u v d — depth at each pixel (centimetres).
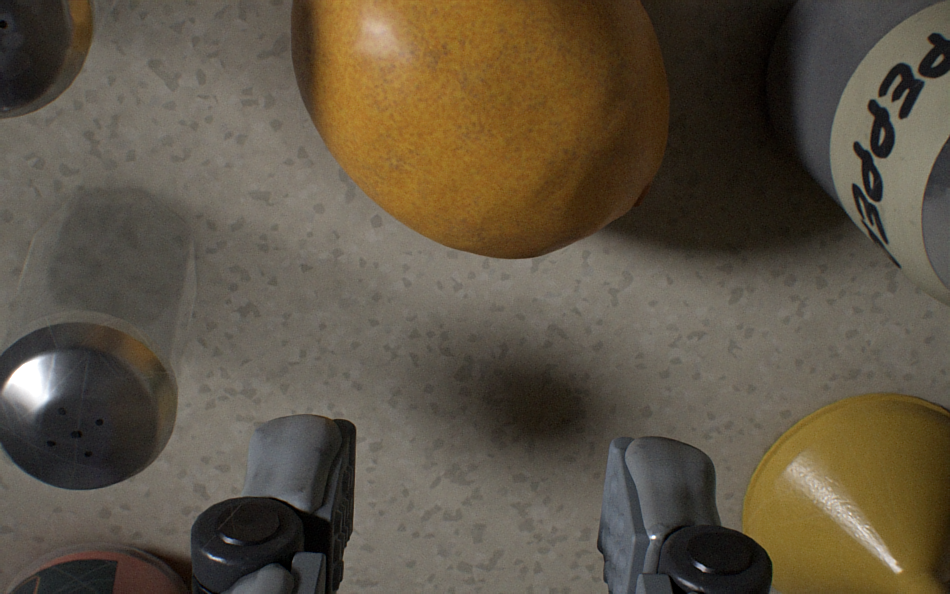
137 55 36.0
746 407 42.3
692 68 37.8
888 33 32.3
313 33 31.1
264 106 36.9
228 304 39.0
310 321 39.5
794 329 41.4
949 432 42.3
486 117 30.2
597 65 30.7
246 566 16.4
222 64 36.3
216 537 16.7
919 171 29.4
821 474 41.7
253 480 17.9
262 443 18.4
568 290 40.0
